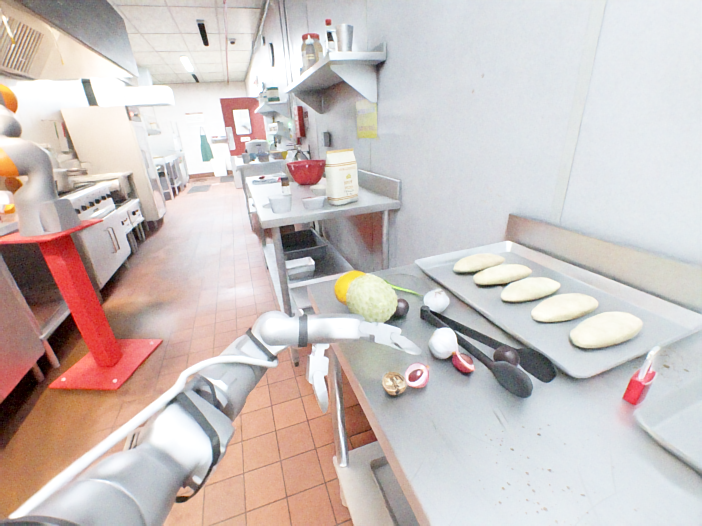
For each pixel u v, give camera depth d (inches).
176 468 9.48
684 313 21.31
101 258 103.60
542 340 20.90
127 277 122.78
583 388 17.02
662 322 21.71
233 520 42.51
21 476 49.54
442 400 17.00
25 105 127.48
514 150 34.52
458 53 39.67
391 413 16.45
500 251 35.03
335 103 87.50
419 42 46.78
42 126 137.04
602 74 24.93
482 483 12.89
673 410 14.96
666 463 13.01
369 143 70.68
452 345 19.12
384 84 59.34
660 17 20.90
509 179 35.94
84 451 53.37
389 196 64.80
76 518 5.70
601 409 15.71
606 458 13.42
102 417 60.03
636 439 14.10
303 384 65.43
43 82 143.42
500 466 13.48
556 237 30.57
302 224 126.02
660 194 22.84
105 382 68.21
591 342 19.44
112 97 241.03
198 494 45.95
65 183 99.80
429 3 42.95
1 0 95.35
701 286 20.80
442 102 44.51
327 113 96.07
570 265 28.95
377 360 20.28
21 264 90.81
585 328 20.17
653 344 19.74
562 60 27.70
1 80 115.52
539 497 12.23
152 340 81.90
